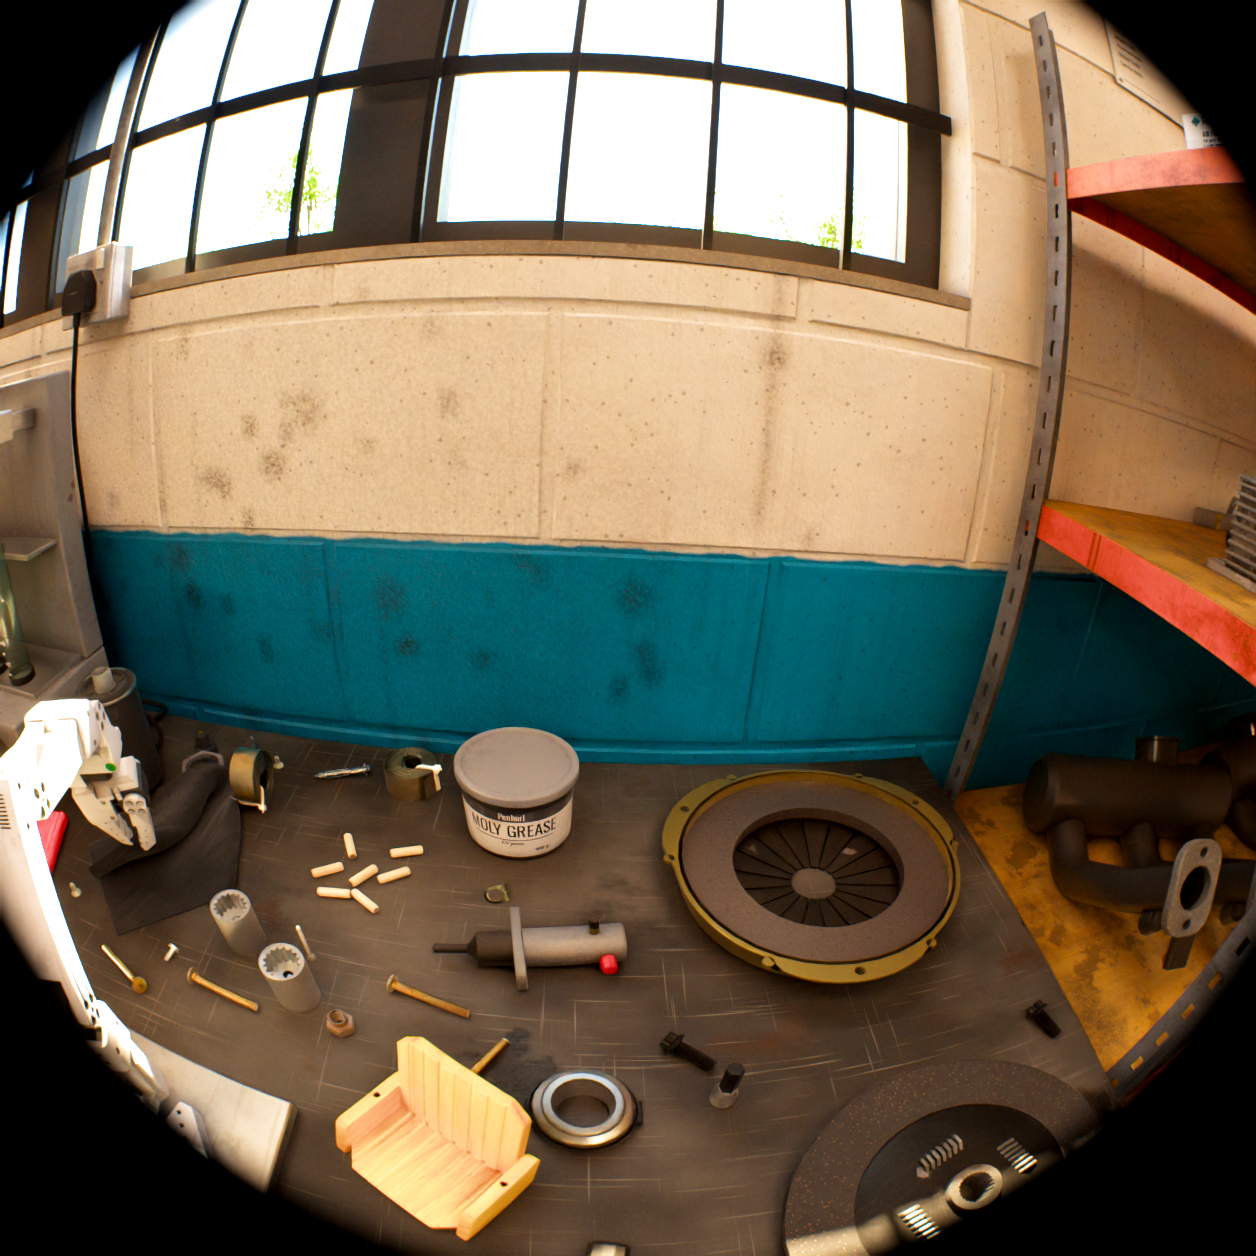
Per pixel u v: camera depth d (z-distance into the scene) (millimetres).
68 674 498
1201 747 778
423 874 507
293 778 597
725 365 588
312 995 349
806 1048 361
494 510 624
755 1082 335
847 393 601
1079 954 457
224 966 358
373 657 670
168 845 438
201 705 688
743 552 655
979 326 579
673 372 588
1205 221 385
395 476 606
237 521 610
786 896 509
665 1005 403
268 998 345
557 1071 340
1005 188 524
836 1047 359
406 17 489
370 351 563
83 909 345
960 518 651
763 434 612
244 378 559
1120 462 635
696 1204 240
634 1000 406
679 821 554
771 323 578
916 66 533
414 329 559
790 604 673
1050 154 470
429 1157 251
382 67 486
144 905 381
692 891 476
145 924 363
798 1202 226
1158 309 567
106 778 343
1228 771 582
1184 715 792
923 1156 241
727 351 583
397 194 573
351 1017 344
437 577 644
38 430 442
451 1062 264
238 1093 247
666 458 616
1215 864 313
